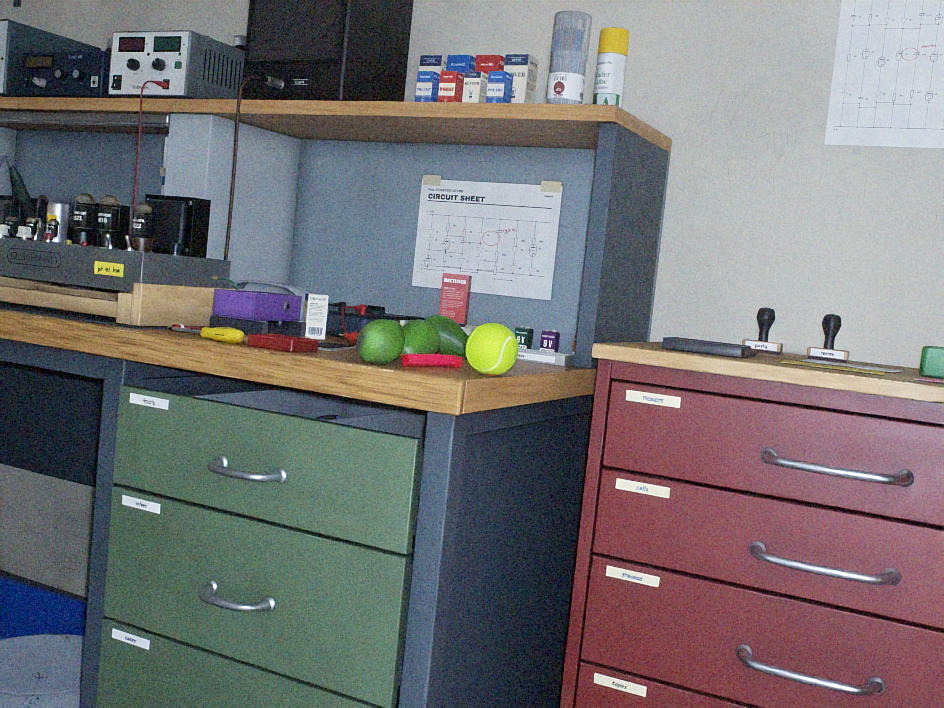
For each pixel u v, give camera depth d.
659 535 1.357
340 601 1.325
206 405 1.421
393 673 1.292
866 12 1.675
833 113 1.702
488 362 1.266
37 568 2.583
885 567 1.231
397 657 1.294
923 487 1.210
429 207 2.011
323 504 1.335
